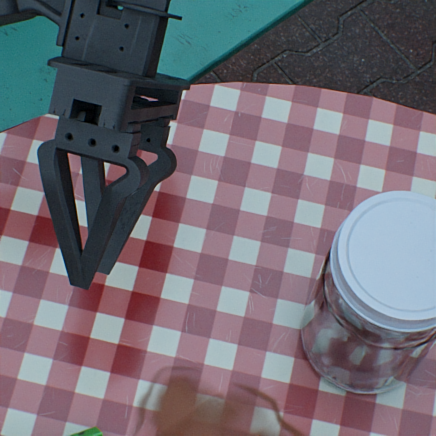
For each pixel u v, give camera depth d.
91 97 0.536
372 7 2.092
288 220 0.735
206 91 0.770
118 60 0.594
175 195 0.737
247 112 0.766
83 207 0.729
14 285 0.704
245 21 0.883
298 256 0.725
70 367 0.685
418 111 0.776
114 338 0.694
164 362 0.690
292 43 2.047
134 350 0.692
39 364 0.684
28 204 0.727
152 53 0.596
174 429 0.673
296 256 0.725
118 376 0.684
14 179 0.733
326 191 0.745
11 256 0.711
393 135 0.766
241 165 0.749
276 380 0.690
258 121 0.764
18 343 0.688
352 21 2.076
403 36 2.070
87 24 0.594
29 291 0.703
